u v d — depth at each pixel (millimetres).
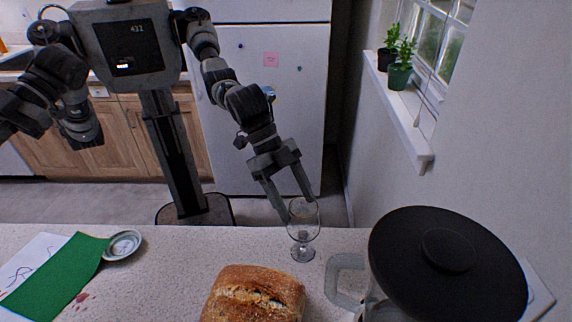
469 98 598
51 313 625
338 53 2210
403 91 1043
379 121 1277
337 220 1991
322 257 719
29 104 541
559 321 389
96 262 709
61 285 676
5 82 1801
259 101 580
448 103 683
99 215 2080
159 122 1329
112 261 725
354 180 1859
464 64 617
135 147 2076
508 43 486
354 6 1883
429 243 290
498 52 511
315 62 1520
